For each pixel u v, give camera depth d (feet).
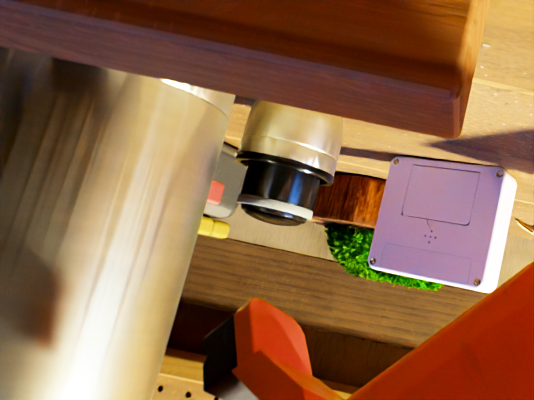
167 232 0.602
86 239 0.542
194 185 0.630
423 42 0.250
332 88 0.268
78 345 0.539
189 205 0.628
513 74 0.596
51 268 0.527
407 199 1.058
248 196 0.791
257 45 0.249
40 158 0.532
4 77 0.552
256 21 0.251
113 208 0.555
